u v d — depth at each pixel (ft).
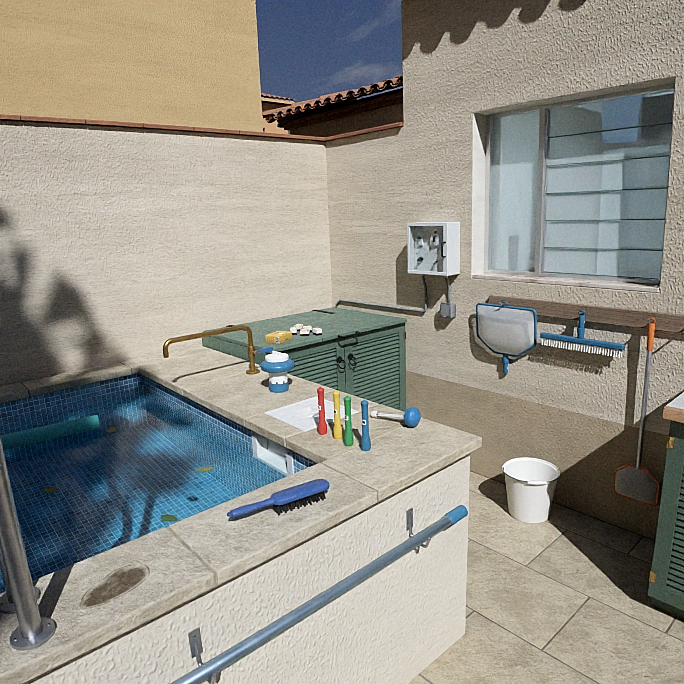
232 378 8.543
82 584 3.707
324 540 4.659
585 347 8.450
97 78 14.738
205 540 4.208
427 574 5.822
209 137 10.423
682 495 6.207
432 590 5.939
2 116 8.002
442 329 10.752
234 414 6.985
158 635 3.681
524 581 7.500
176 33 16.016
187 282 10.574
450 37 9.386
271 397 7.567
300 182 12.037
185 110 16.591
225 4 16.910
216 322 11.138
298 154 11.888
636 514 8.419
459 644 6.429
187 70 16.431
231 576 3.916
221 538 4.229
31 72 13.631
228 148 10.732
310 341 9.600
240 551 4.053
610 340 8.264
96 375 9.008
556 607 6.959
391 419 6.588
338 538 4.775
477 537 8.599
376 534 5.126
